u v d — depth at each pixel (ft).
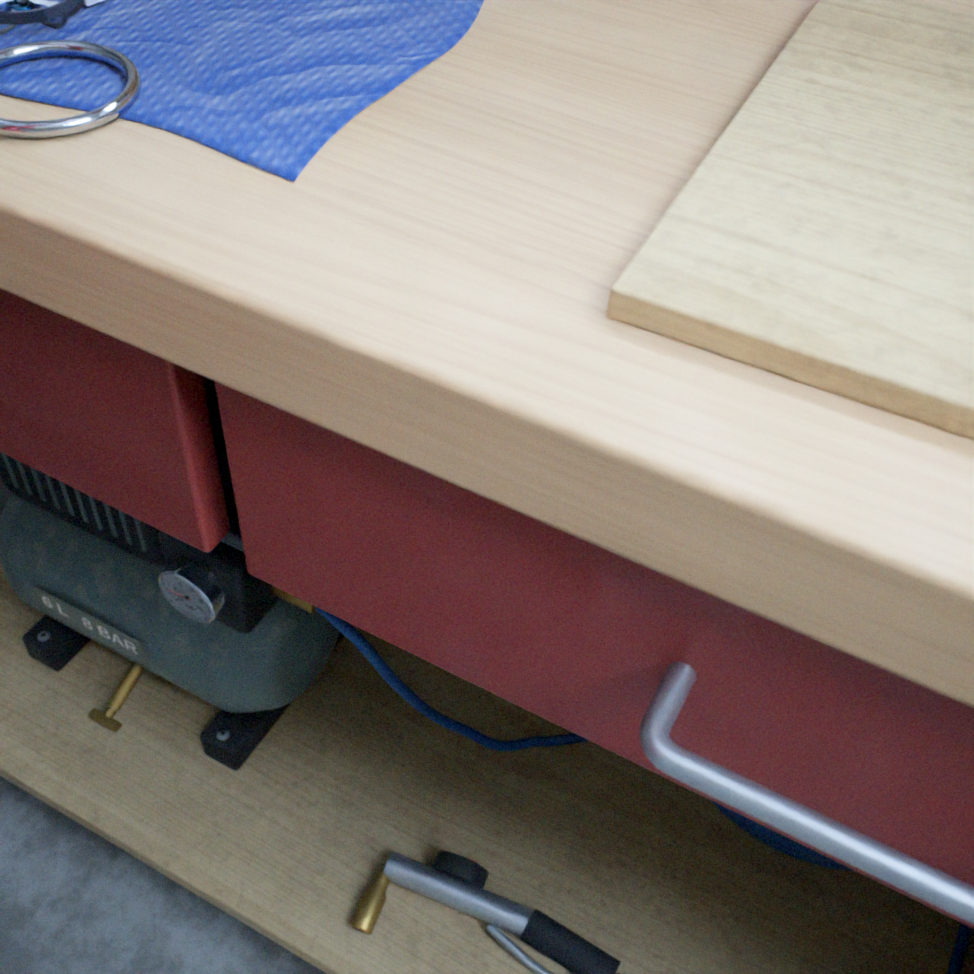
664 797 3.427
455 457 1.154
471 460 1.144
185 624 3.112
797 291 1.150
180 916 3.658
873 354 1.084
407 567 1.400
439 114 1.451
